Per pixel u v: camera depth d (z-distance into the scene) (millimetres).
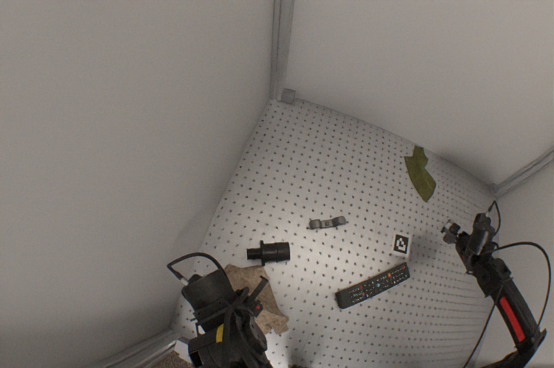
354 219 557
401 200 582
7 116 53
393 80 501
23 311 66
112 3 93
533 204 354
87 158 140
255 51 424
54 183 109
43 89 76
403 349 403
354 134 669
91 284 166
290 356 414
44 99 80
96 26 93
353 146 649
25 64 52
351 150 643
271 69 594
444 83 417
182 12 174
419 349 396
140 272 270
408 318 442
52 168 104
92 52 103
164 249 333
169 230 335
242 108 491
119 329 223
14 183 70
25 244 82
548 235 238
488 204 582
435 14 276
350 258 516
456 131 523
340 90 618
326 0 375
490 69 287
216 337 166
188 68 237
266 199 574
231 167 570
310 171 610
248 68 428
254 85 510
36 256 93
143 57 159
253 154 626
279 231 541
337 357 409
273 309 443
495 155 485
